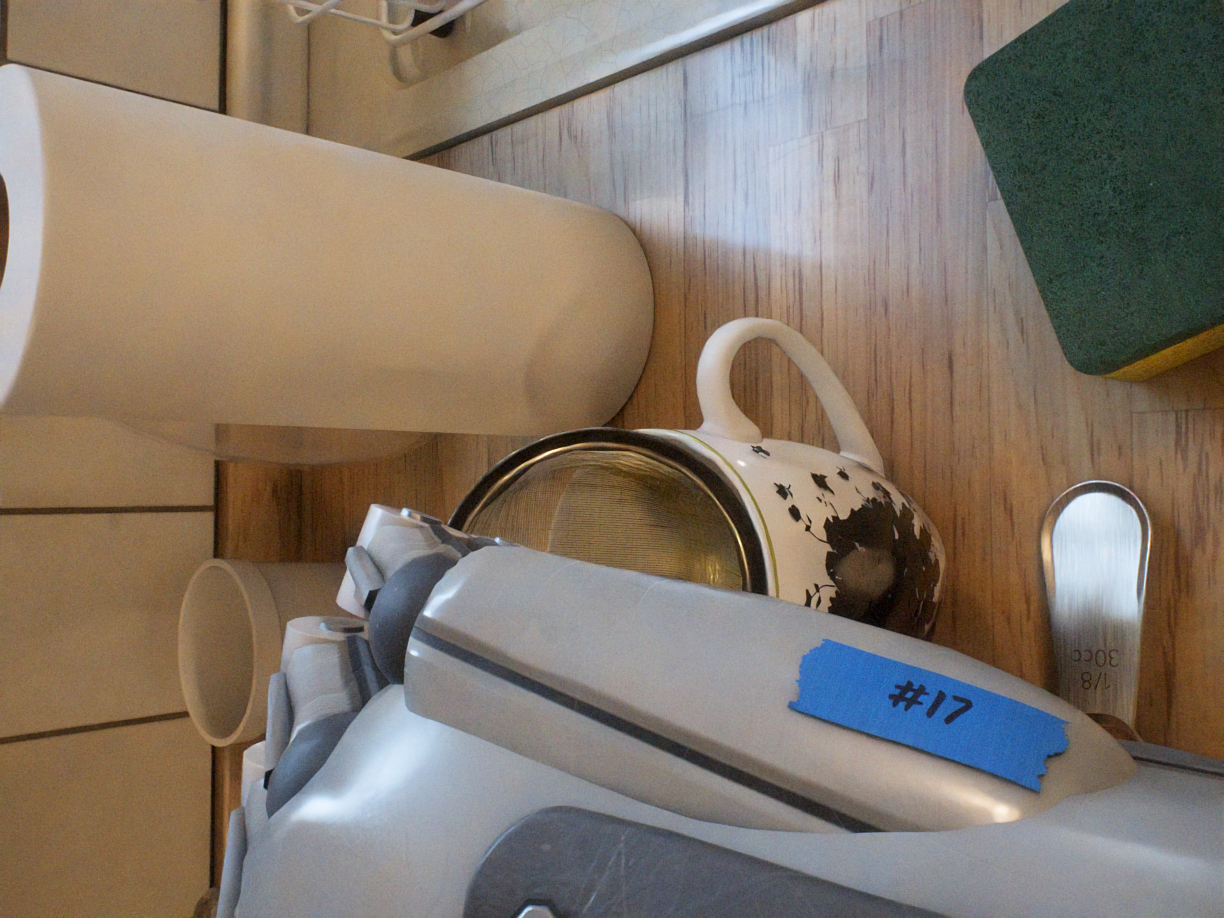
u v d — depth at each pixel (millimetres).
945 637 342
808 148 385
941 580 332
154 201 300
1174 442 295
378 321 351
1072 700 297
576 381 420
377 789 64
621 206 453
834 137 377
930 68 351
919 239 353
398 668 70
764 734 56
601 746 59
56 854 550
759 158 401
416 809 62
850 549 283
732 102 411
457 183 391
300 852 66
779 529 266
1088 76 282
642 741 58
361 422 385
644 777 58
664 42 436
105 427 573
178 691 595
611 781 59
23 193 292
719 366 287
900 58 359
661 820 57
